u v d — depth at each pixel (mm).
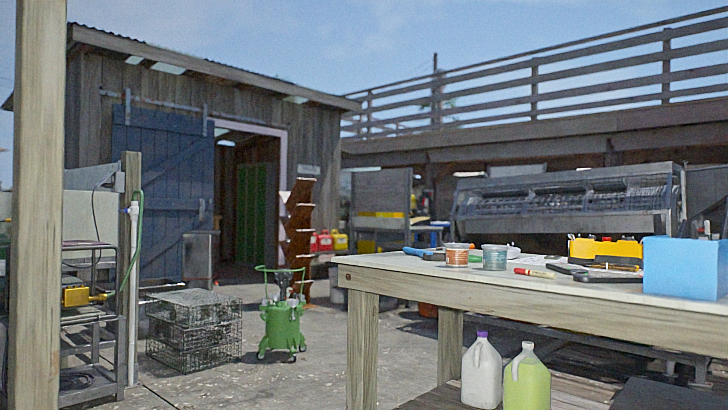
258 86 5662
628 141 6232
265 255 7548
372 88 9094
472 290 1322
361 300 1673
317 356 3203
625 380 2859
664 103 5737
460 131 7726
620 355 3374
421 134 8256
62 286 2300
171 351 3234
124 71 4799
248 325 4007
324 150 6903
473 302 1319
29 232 1057
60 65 1097
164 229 5082
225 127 5653
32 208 1061
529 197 3877
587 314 1109
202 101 5446
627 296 1045
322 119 6861
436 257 1642
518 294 1228
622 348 3086
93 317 2329
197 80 5378
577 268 1368
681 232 3042
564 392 2654
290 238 4821
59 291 1104
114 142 4690
